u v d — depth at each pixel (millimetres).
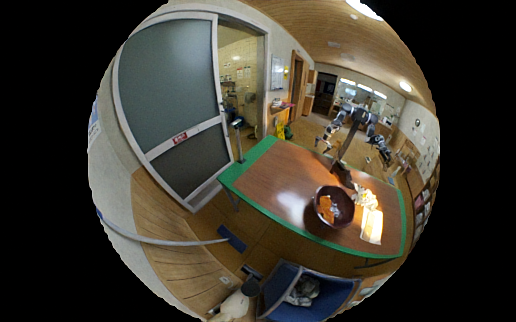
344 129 3292
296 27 982
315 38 1241
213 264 553
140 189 445
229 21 501
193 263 367
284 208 540
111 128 183
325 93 5286
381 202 463
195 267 340
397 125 2195
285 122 2715
